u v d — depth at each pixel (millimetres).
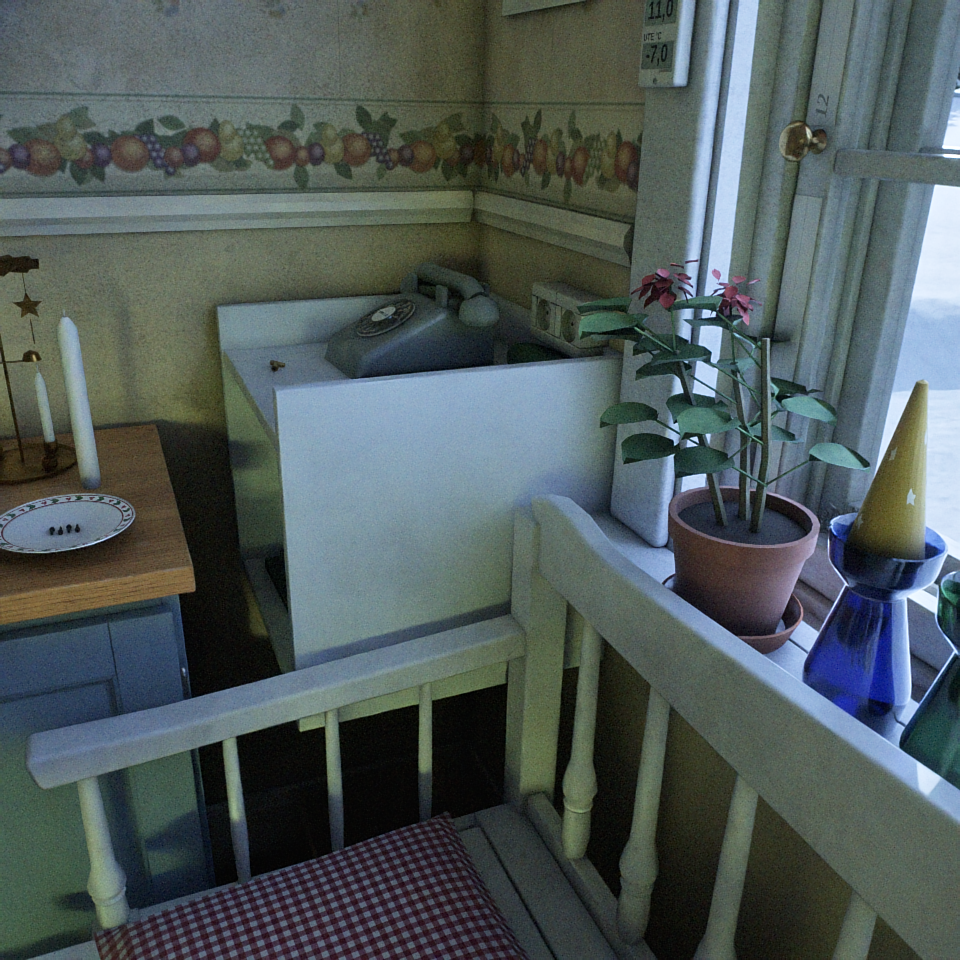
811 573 873
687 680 723
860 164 753
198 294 1226
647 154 891
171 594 868
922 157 697
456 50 1240
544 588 979
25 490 1023
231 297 1245
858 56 750
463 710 1691
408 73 1226
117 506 948
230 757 933
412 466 950
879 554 636
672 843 1067
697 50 799
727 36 791
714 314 884
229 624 1431
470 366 1180
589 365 990
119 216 1134
